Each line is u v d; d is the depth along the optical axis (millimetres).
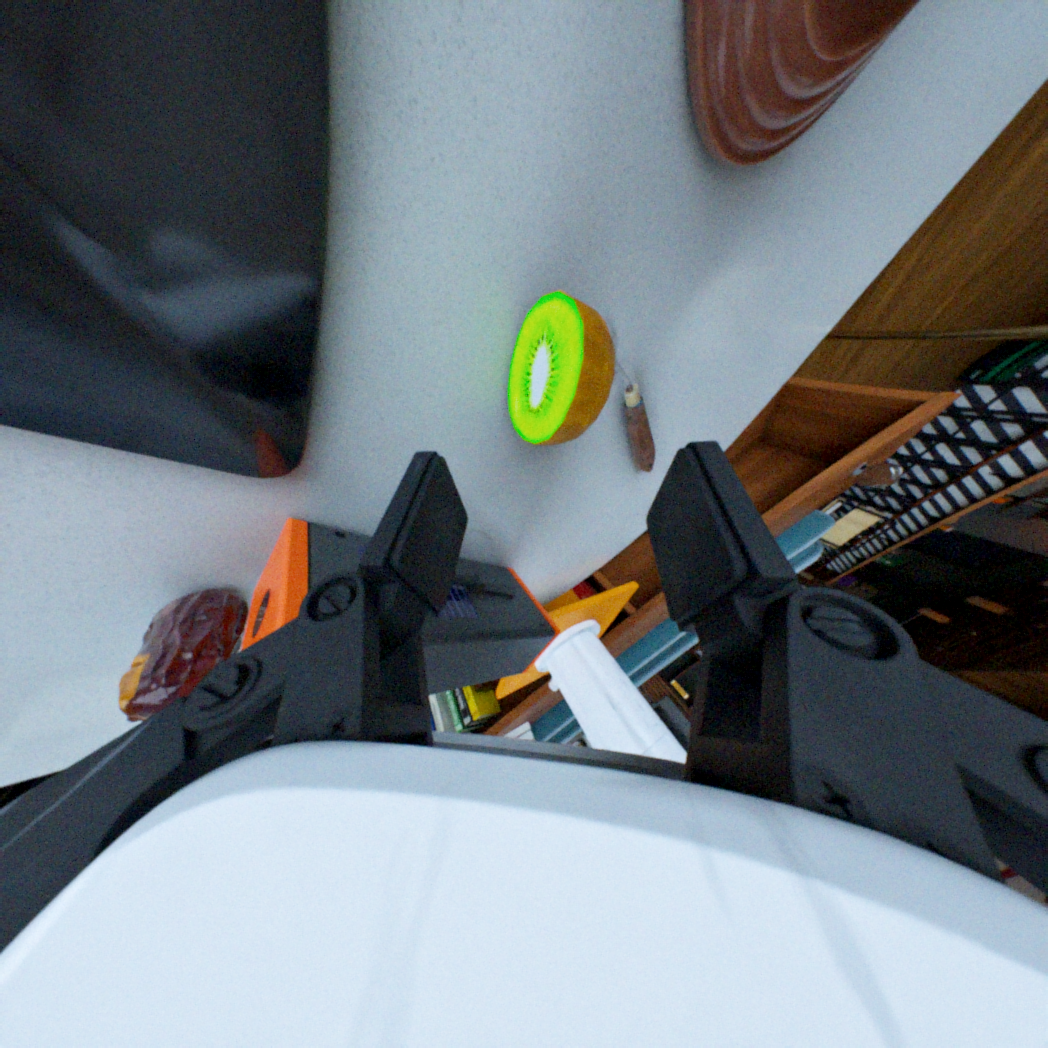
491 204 99
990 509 6377
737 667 55
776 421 1051
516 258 110
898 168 180
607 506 263
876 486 804
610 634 838
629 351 162
